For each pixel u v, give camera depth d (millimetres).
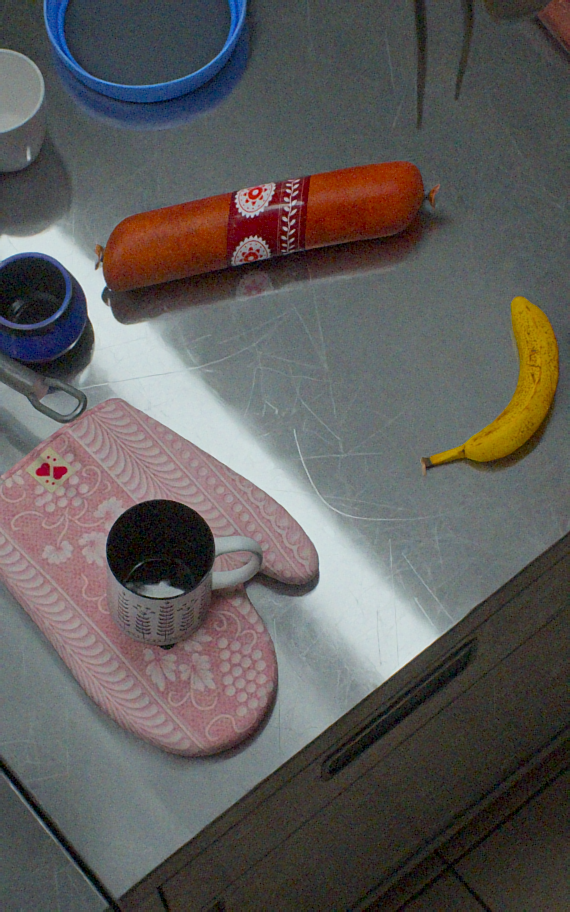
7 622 1748
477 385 1816
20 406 1825
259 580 1754
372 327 1842
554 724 2350
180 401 1821
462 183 1896
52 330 1790
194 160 1916
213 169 1912
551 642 2033
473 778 2265
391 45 1957
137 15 1974
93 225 1893
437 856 2548
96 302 1863
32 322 1850
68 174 1915
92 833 1675
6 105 1924
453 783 2213
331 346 1836
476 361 1825
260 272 1868
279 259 1872
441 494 1778
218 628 1708
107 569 1637
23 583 1733
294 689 1715
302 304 1854
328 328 1843
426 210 1886
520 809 2569
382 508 1775
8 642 1741
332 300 1854
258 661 1699
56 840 1675
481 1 1972
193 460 1769
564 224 1875
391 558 1757
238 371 1830
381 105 1931
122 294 1865
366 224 1833
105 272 1826
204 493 1755
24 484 1764
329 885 2169
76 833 1675
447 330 1838
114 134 1930
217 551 1644
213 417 1814
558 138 1910
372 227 1836
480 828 2559
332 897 2225
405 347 1833
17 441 1812
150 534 1697
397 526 1768
